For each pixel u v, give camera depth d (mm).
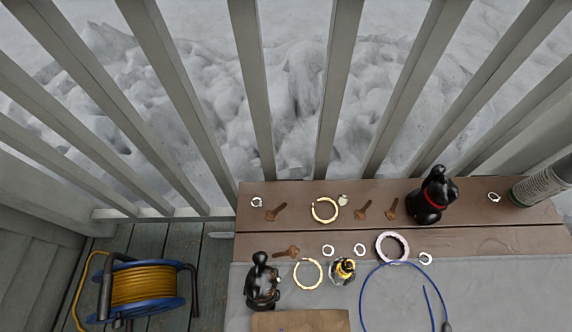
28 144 534
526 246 502
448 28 327
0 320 738
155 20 319
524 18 338
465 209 540
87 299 921
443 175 446
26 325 811
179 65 387
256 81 395
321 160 599
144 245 1013
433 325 435
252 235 515
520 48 354
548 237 510
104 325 882
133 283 708
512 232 516
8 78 383
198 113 464
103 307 608
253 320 423
